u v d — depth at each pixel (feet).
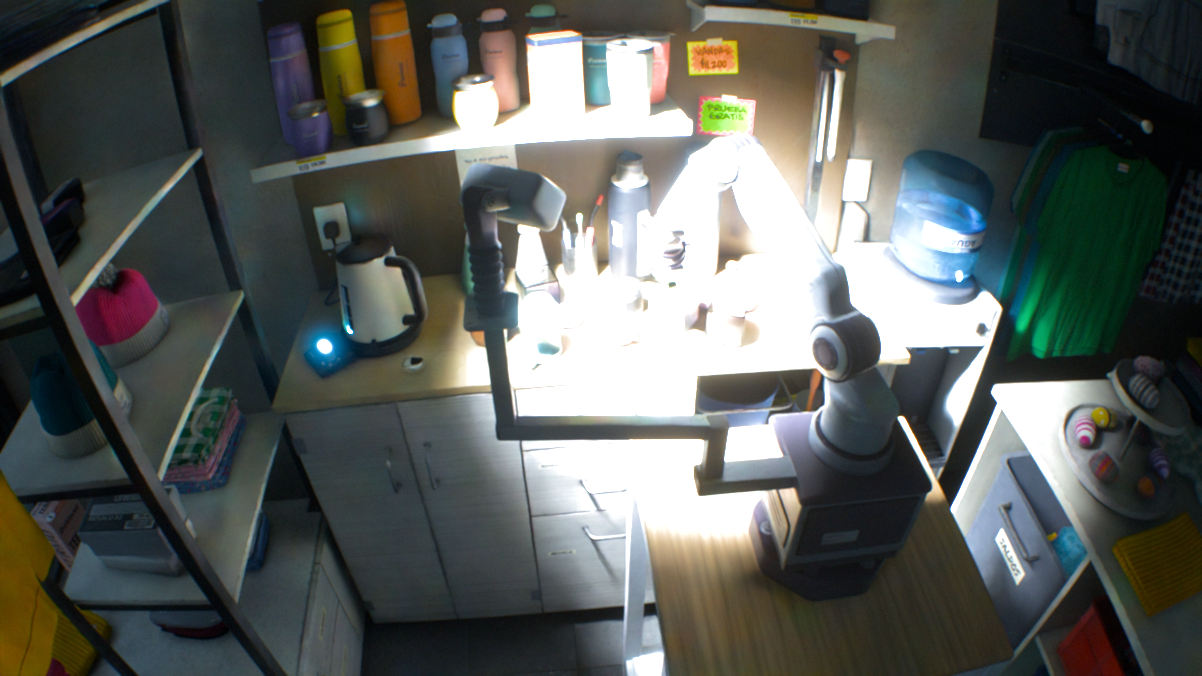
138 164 4.398
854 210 5.332
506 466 5.036
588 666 6.329
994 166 4.981
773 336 4.768
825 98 4.092
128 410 3.340
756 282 5.267
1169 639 3.330
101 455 3.152
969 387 5.376
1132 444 4.471
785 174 5.051
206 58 3.927
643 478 3.959
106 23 2.186
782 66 4.400
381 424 4.660
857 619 3.243
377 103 3.833
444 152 4.751
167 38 2.911
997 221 5.386
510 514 5.400
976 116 4.649
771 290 5.065
